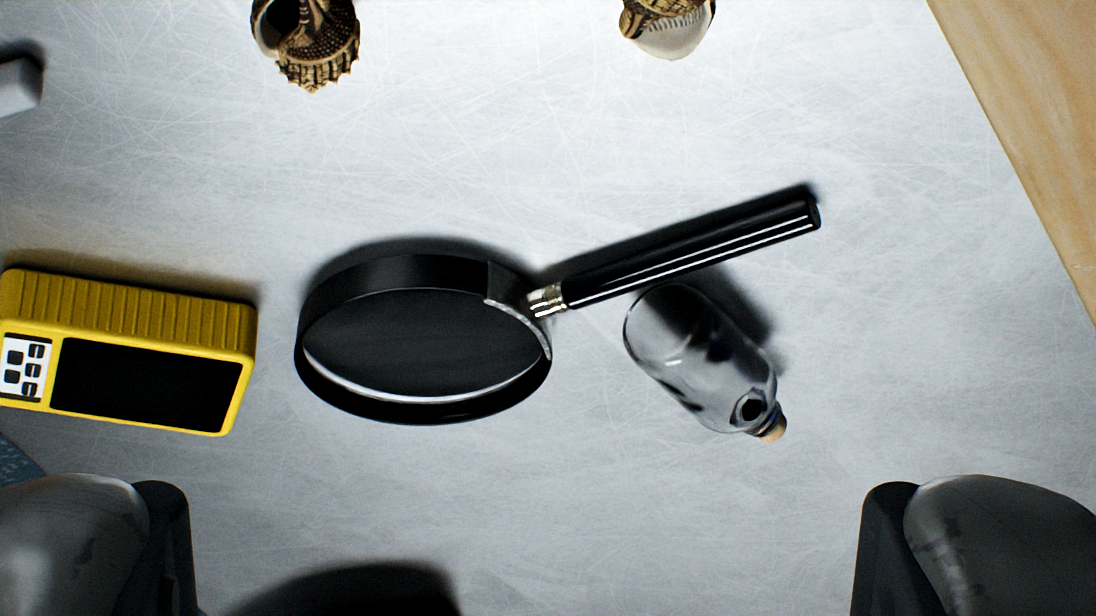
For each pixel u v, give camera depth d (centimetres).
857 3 70.0
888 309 85.9
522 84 73.4
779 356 88.8
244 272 82.9
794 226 78.5
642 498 99.4
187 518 11.1
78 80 72.6
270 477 97.1
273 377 89.6
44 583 10.2
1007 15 57.1
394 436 94.0
